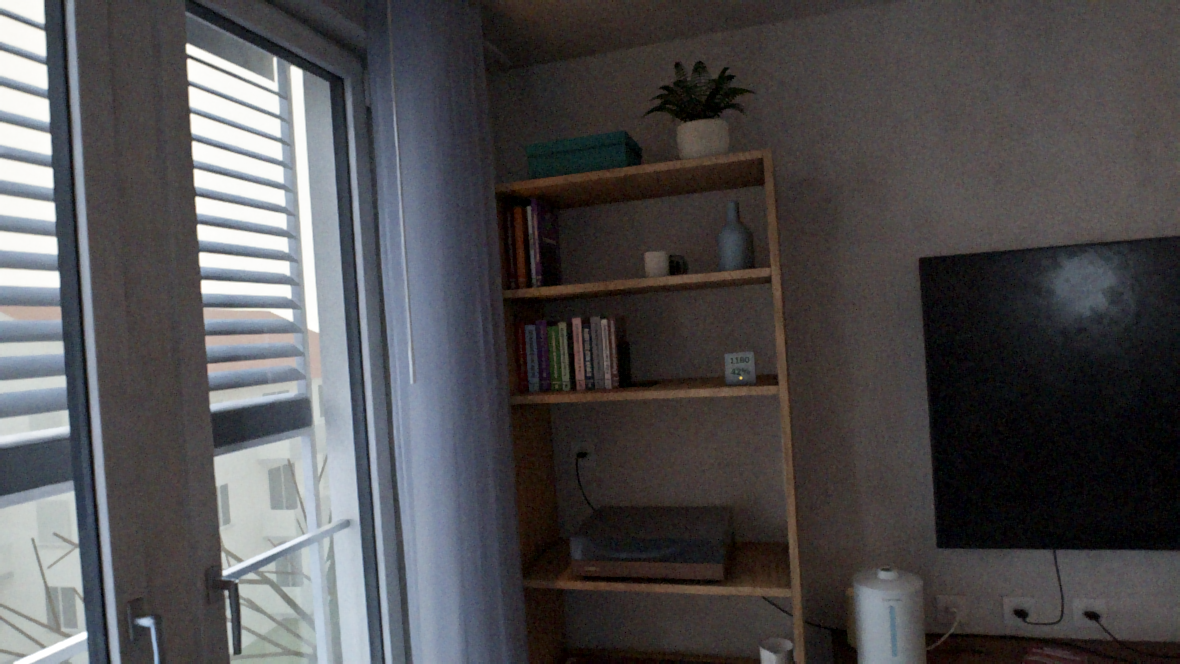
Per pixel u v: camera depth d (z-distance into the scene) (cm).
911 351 208.2
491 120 243.1
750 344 221.2
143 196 120.5
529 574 203.7
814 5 206.2
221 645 127.7
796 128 215.8
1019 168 198.9
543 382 208.9
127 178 117.7
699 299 225.4
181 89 127.1
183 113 127.3
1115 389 187.1
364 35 174.2
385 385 188.6
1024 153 198.5
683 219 226.2
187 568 124.2
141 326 118.6
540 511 222.2
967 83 202.1
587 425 236.8
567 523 239.7
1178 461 183.3
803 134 215.2
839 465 214.6
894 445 210.1
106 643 108.8
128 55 119.1
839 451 214.5
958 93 202.9
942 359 199.0
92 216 109.1
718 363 224.2
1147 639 192.5
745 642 223.8
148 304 120.2
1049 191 196.9
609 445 234.9
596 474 236.4
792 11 209.5
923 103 205.6
